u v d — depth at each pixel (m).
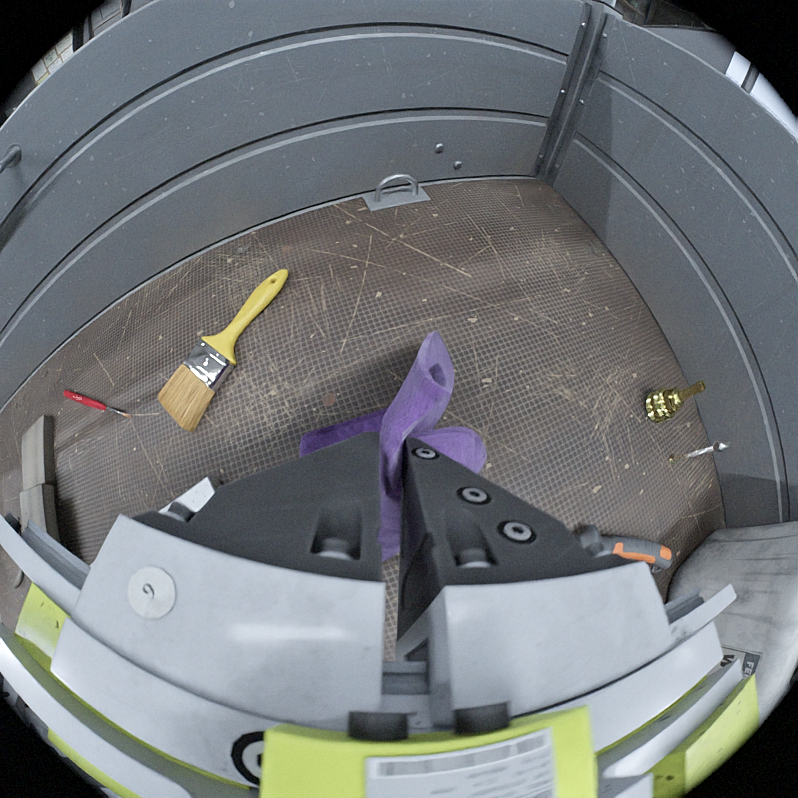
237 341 0.260
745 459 0.172
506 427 0.239
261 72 0.135
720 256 0.152
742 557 0.111
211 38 0.077
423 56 0.159
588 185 0.283
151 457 0.226
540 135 0.276
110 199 0.166
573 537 0.051
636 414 0.242
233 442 0.232
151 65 0.069
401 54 0.154
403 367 0.253
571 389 0.249
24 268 0.133
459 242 0.298
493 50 0.151
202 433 0.234
